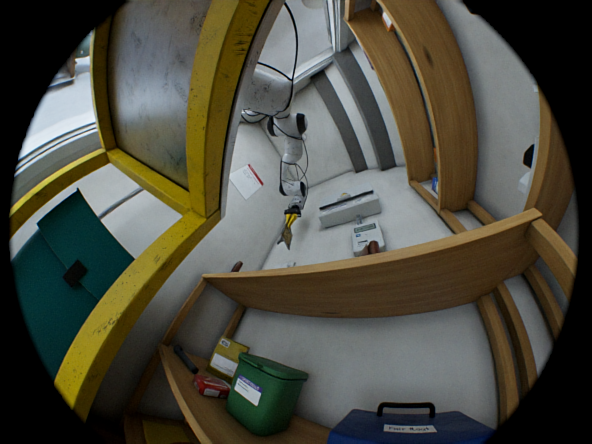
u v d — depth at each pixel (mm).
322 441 100
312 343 371
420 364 178
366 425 78
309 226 960
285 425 132
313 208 1155
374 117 755
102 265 133
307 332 411
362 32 233
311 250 749
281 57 850
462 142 224
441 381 120
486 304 135
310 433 125
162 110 99
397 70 308
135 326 259
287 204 1366
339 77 701
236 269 577
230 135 117
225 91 74
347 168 1398
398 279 187
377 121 766
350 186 1103
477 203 297
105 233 148
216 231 666
